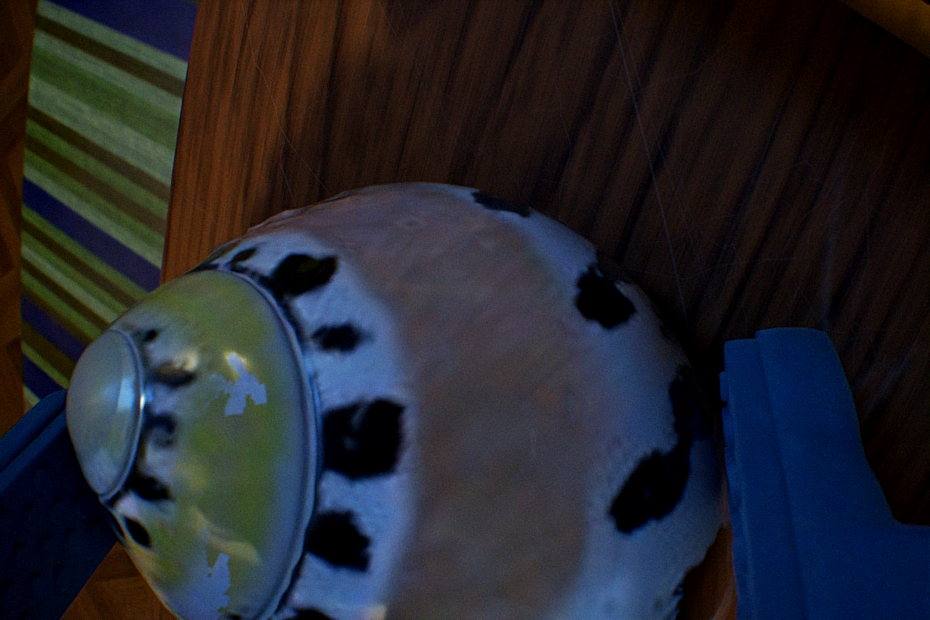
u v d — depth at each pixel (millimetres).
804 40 98
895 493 110
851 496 61
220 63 139
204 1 137
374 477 77
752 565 58
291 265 84
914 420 106
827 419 72
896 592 51
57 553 90
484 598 78
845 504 60
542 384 81
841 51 96
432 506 77
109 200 1542
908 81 93
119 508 77
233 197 147
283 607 78
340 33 127
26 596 84
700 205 111
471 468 78
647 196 114
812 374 78
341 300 81
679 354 95
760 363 82
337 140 133
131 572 1964
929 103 93
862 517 59
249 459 74
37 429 94
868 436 110
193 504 75
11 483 84
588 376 83
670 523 83
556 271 89
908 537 56
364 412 77
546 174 119
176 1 1313
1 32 1577
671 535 83
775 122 103
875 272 103
